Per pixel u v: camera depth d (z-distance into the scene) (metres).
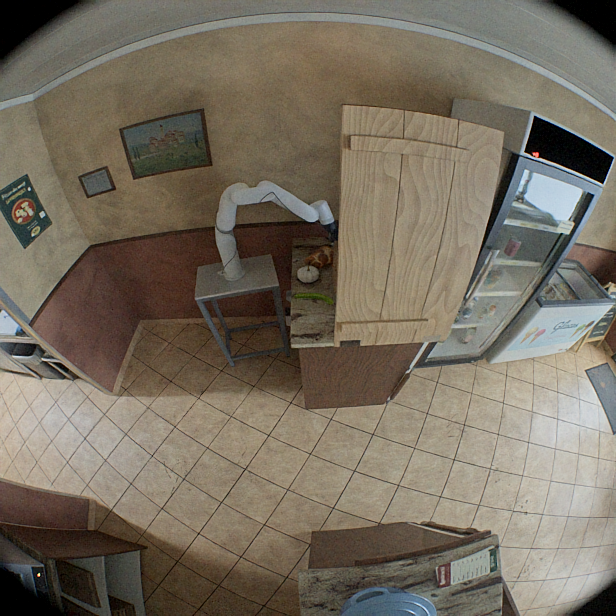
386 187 0.662
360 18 0.574
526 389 1.808
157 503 1.228
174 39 0.588
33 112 0.609
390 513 1.253
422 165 0.615
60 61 0.347
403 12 0.466
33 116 0.627
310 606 0.389
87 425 1.556
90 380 1.540
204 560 0.980
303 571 0.490
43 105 0.618
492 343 1.707
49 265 1.145
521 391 1.800
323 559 0.608
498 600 0.297
